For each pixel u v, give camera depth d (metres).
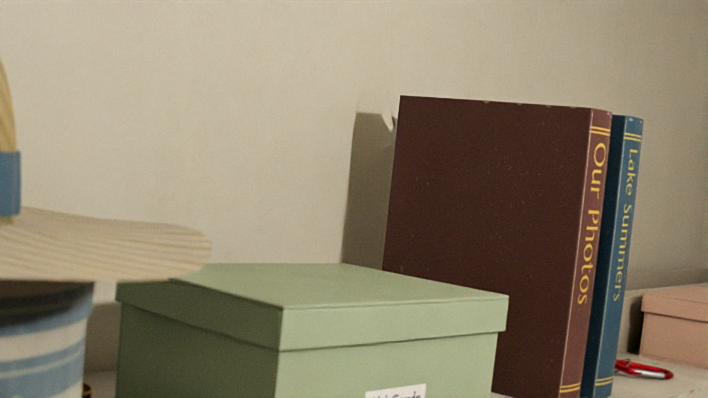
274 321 0.709
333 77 1.199
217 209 1.083
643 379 1.231
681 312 1.357
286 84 1.142
